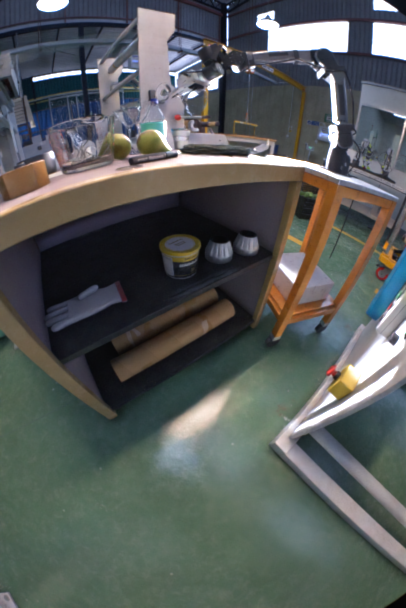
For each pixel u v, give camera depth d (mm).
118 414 691
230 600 196
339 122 369
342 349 882
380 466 451
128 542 355
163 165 276
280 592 193
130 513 432
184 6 2329
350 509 340
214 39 3822
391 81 1671
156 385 722
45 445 560
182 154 465
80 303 475
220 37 3800
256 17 2504
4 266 295
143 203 913
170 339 750
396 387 215
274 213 606
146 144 399
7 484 403
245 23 2922
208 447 613
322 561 249
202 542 368
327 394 599
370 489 323
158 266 620
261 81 4531
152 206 953
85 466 533
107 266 626
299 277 620
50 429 610
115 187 238
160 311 495
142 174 248
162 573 280
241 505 458
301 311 781
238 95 5499
